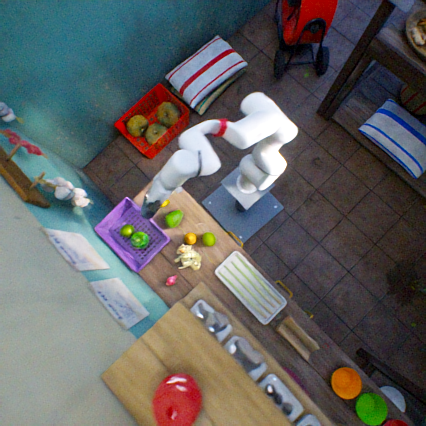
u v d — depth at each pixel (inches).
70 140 75.20
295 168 84.11
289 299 47.96
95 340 25.05
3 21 44.77
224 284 49.05
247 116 32.22
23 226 30.49
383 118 77.58
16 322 19.40
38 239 30.94
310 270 78.87
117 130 86.72
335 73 88.56
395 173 82.02
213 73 79.61
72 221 44.19
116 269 43.47
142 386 21.33
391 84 84.20
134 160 87.64
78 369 20.66
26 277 24.11
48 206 39.30
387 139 76.72
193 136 29.09
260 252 80.55
